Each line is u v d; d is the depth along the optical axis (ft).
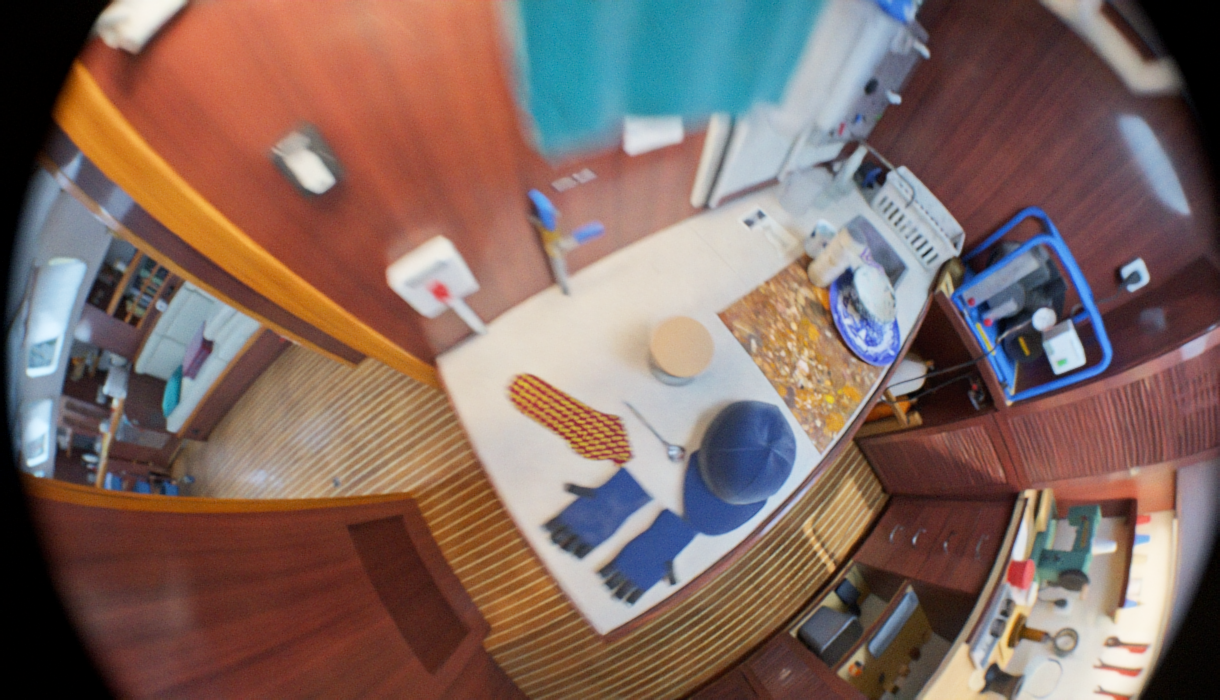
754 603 3.435
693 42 0.337
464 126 0.733
